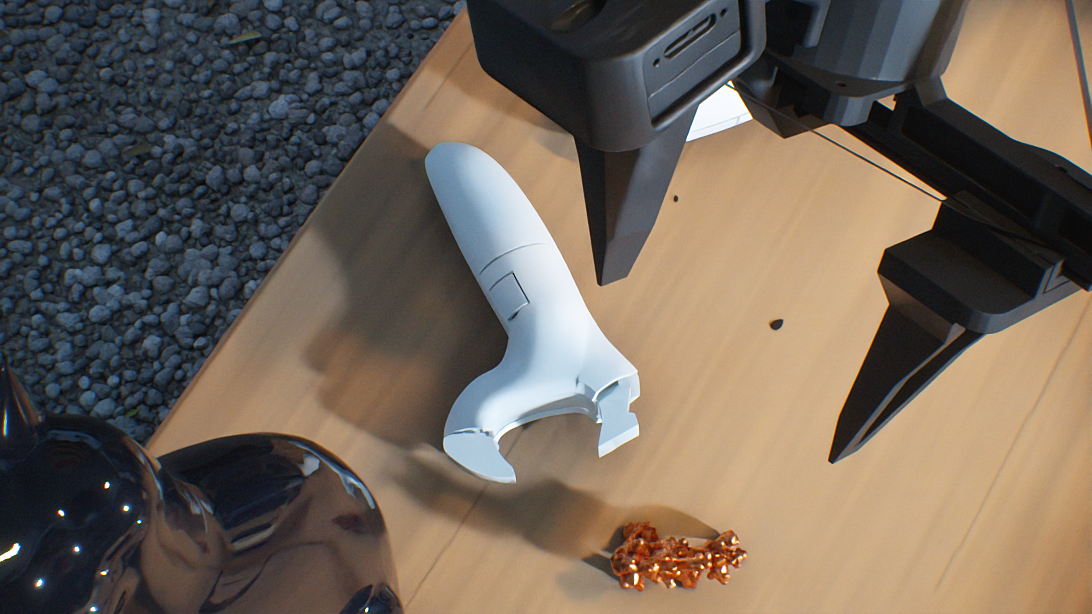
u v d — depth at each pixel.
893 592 0.574
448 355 0.606
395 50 1.737
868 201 0.632
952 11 0.416
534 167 0.635
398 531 0.580
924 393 0.602
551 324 0.582
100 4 1.758
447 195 0.606
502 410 0.577
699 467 0.591
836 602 0.572
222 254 1.647
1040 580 0.576
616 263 0.511
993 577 0.576
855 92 0.409
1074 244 0.403
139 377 1.595
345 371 0.603
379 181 0.632
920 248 0.410
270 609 0.430
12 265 1.640
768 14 0.415
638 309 0.614
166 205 1.671
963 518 0.584
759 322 0.612
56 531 0.343
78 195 1.674
